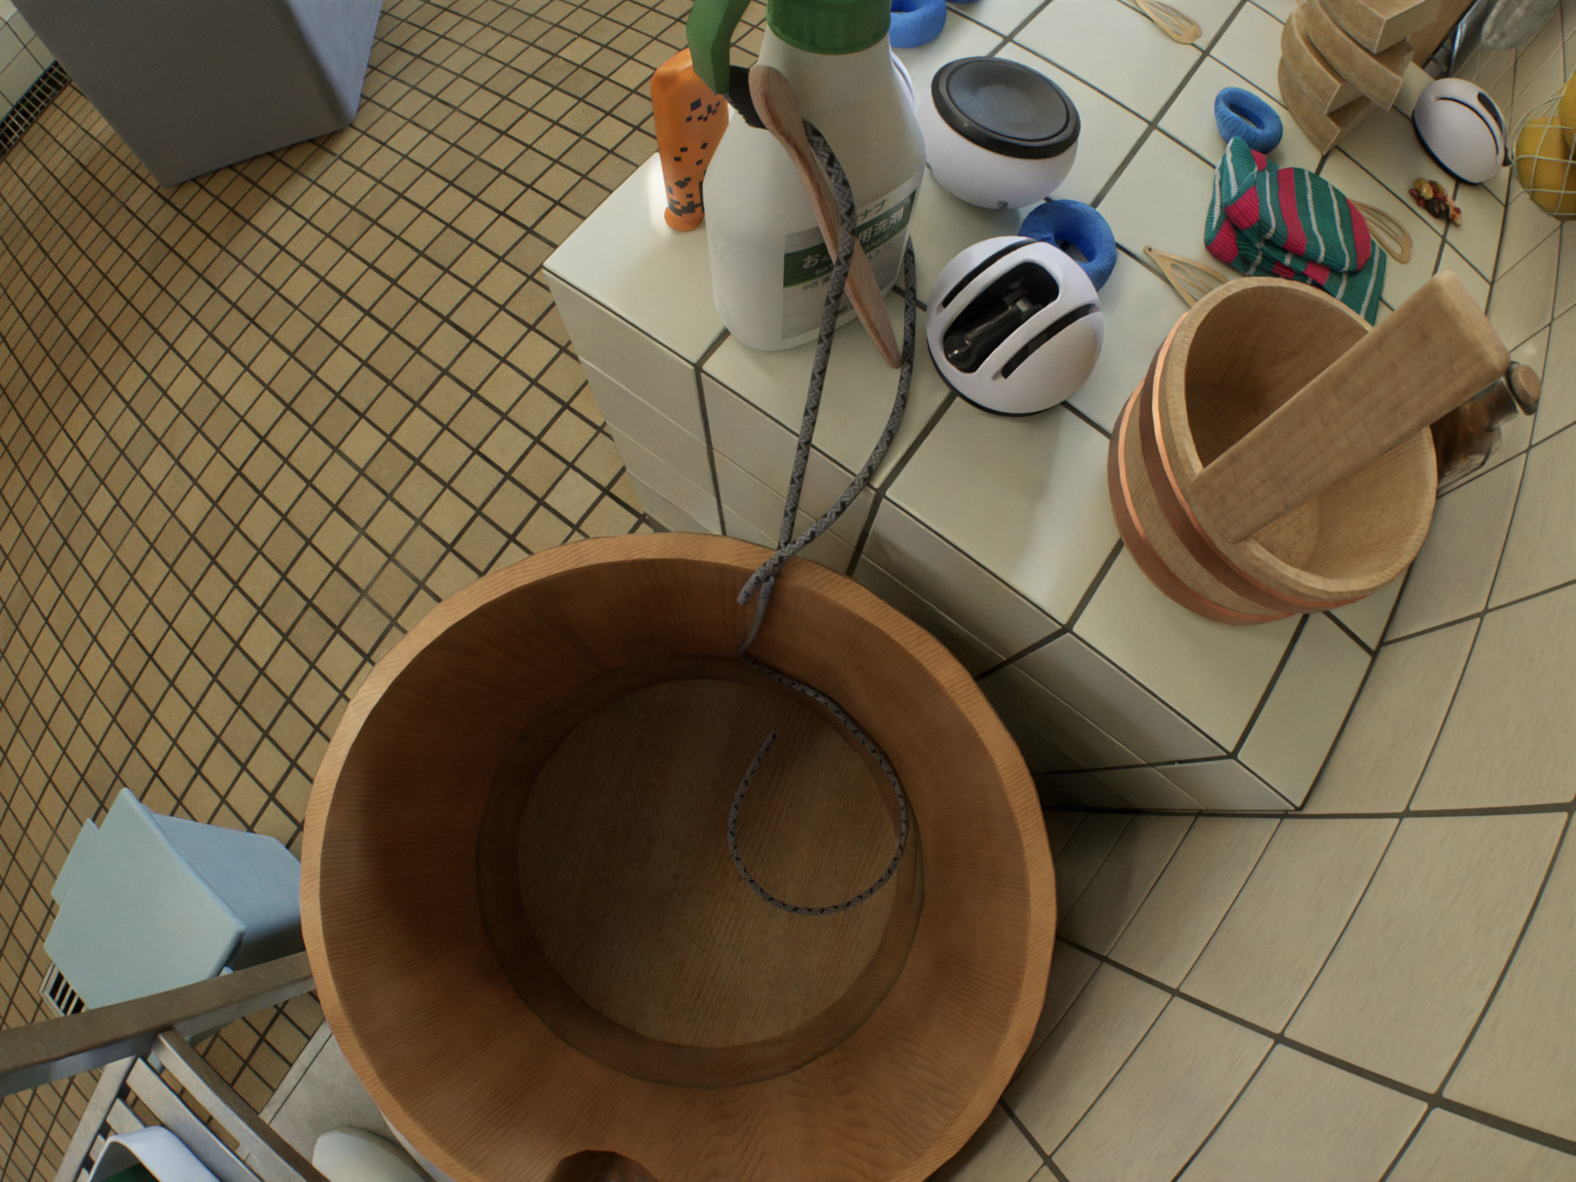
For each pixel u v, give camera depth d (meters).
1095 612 0.386
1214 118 0.452
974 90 0.379
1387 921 0.254
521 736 0.628
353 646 0.900
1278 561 0.293
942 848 0.557
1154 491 0.330
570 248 0.422
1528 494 0.307
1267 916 0.337
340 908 0.406
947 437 0.402
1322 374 0.210
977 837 0.476
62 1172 0.344
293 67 0.889
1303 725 0.375
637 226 0.425
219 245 1.015
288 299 0.993
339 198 1.027
